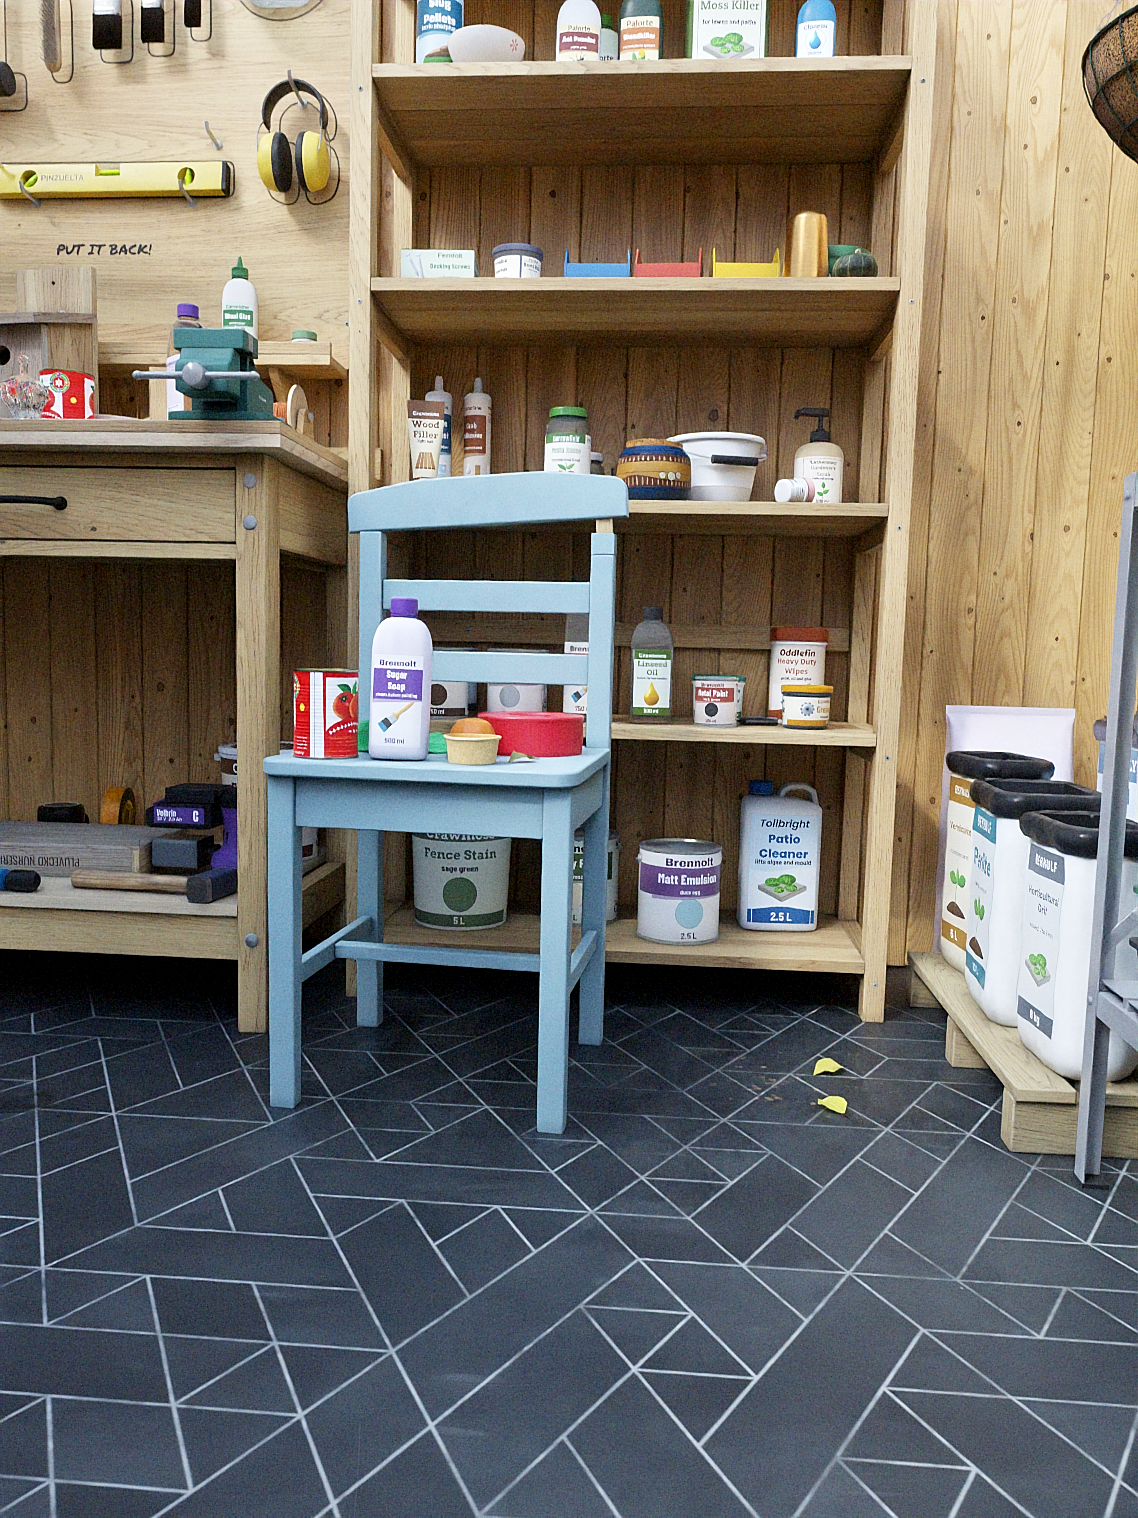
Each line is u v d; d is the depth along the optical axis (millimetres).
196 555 1788
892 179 2133
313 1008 1980
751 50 1958
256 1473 874
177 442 1709
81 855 1997
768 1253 1211
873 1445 922
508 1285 1139
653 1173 1389
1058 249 2168
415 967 2245
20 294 2135
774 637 2153
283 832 1514
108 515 1793
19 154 2273
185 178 2234
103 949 1865
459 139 2116
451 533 2314
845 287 1862
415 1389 977
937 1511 852
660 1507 850
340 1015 1946
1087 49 1660
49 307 2125
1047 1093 1452
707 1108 1590
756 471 2253
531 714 1710
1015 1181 1392
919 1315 1105
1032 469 2210
